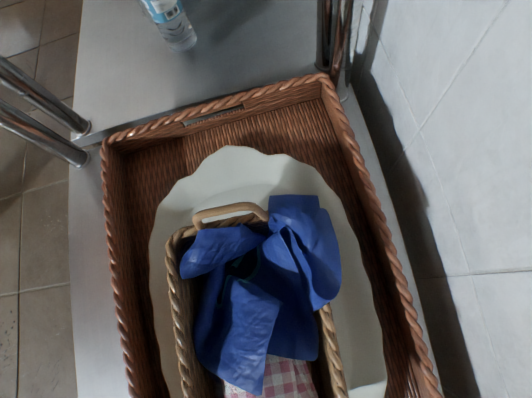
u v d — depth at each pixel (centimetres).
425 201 42.2
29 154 84.8
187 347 35.5
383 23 40.4
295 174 48.1
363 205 46.1
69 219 53.9
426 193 41.3
